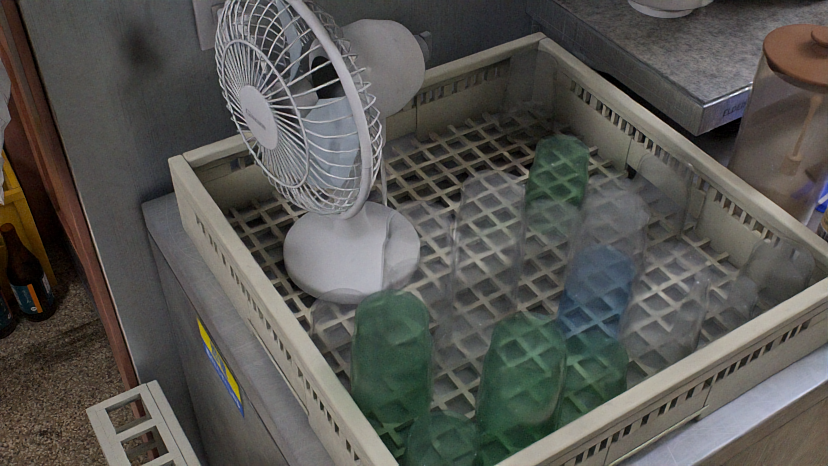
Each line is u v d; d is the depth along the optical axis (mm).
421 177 1080
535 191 1061
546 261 992
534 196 1061
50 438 1752
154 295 1171
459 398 853
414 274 976
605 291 946
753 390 869
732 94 1010
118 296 1138
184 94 1010
